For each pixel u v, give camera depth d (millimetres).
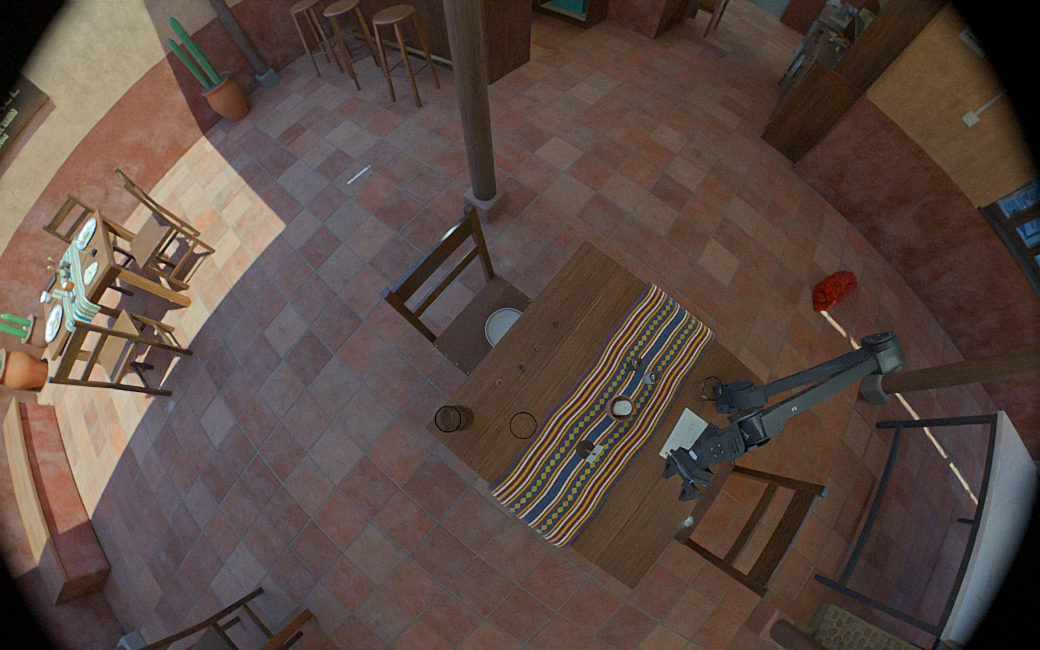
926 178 1242
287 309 1853
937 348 1676
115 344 1340
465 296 1848
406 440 1639
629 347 990
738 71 2549
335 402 1693
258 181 2177
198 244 1837
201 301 1896
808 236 1957
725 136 2224
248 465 1592
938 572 1152
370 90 2425
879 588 1216
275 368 1754
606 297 1036
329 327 1815
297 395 1706
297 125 2346
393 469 1598
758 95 2435
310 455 1614
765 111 2360
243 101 2338
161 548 1398
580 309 1026
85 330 989
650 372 928
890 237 1758
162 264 2009
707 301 1819
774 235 1952
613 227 1959
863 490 1438
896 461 1465
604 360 980
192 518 1477
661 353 982
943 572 1141
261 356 1773
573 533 841
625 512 858
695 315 1796
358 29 2563
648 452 903
